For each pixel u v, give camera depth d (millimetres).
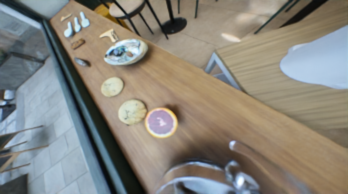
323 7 620
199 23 915
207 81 162
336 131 444
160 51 220
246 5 810
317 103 172
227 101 143
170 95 177
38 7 573
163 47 970
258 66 222
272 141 114
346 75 143
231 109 138
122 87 217
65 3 620
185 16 1007
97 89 250
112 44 294
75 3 561
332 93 170
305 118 171
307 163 101
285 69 198
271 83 203
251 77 219
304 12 352
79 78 290
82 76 293
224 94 147
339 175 92
